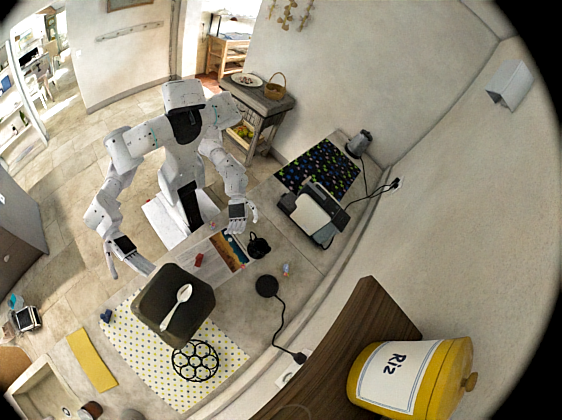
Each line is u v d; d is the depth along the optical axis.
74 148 1.744
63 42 3.022
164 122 0.513
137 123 2.191
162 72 2.585
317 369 0.163
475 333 0.105
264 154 2.391
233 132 2.132
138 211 1.665
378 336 0.196
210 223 0.860
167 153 0.703
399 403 0.077
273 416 0.125
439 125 0.844
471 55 0.374
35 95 1.450
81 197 1.523
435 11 0.360
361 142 1.298
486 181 0.253
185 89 0.453
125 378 0.431
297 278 0.837
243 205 0.757
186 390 0.485
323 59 1.274
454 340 0.084
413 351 0.115
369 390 0.119
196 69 3.060
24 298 0.772
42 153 1.532
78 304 1.071
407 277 0.386
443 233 0.354
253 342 0.656
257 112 1.586
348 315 0.208
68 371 0.321
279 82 1.725
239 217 0.760
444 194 0.450
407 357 0.114
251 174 2.236
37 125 1.302
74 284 1.137
